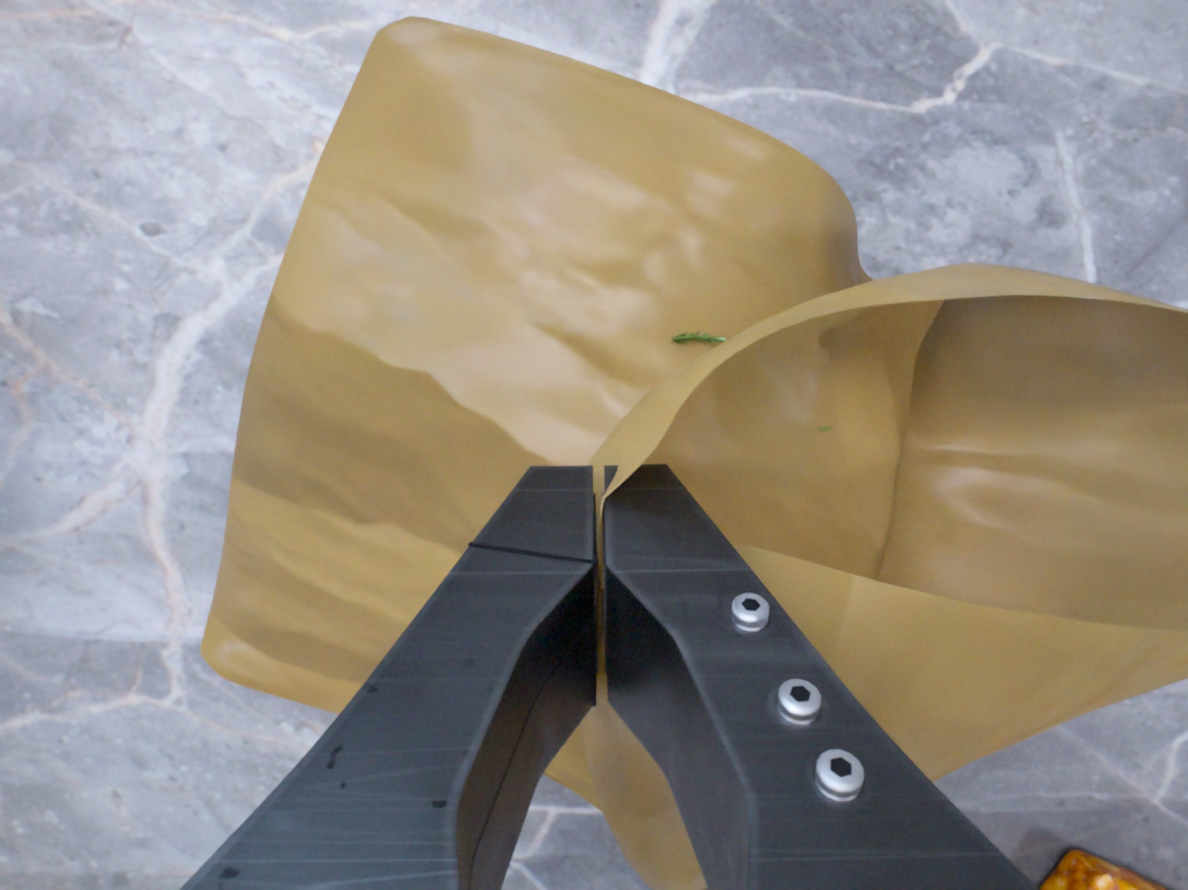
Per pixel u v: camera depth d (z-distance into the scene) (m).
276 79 0.167
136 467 0.178
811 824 0.066
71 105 0.167
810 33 0.169
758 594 0.088
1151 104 0.173
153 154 0.168
